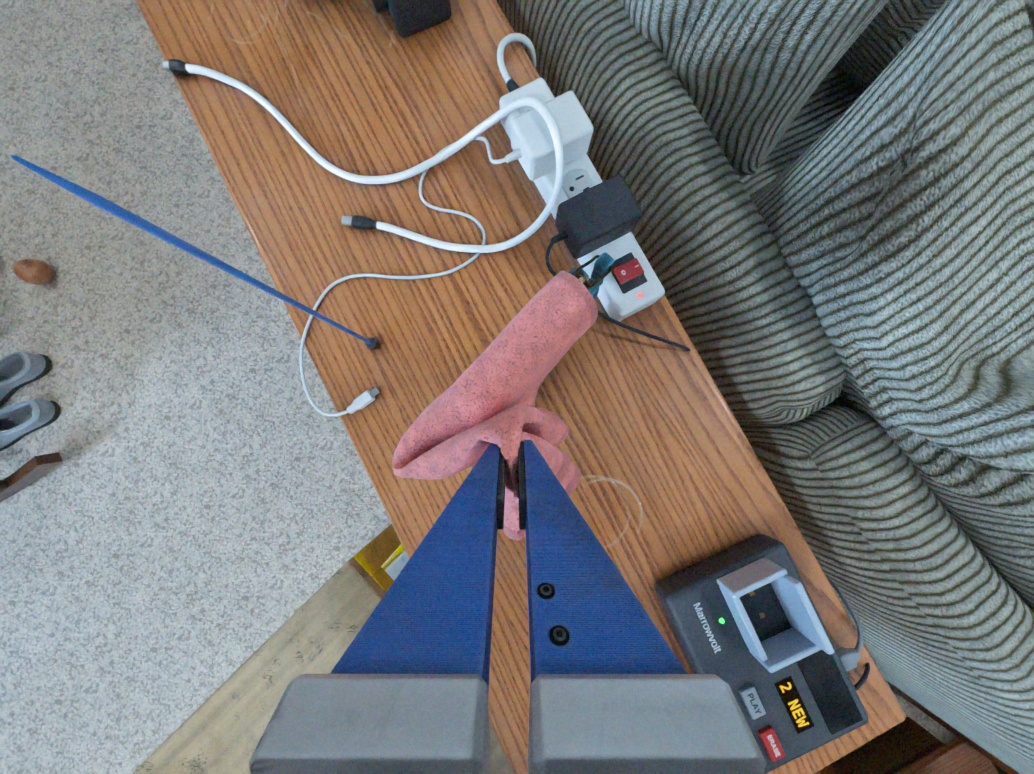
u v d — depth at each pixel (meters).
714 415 0.345
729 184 0.396
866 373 0.370
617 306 0.324
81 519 1.038
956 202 0.290
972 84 0.268
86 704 1.000
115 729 0.995
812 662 0.299
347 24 0.376
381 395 0.346
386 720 0.050
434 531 0.088
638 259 0.326
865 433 0.391
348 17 0.377
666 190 0.409
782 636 0.296
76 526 1.037
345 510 1.041
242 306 1.087
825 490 0.400
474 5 0.378
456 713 0.051
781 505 0.339
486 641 0.067
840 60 0.587
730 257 0.391
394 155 0.365
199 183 1.117
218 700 0.387
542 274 0.356
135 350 1.076
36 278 1.045
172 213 1.109
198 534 1.035
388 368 0.348
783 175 0.427
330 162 0.364
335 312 0.353
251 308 1.087
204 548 1.032
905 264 0.308
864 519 0.384
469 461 0.144
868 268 0.322
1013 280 0.316
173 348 1.077
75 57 1.149
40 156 1.123
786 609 0.296
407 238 0.358
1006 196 0.298
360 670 0.059
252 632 1.015
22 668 1.007
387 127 0.367
